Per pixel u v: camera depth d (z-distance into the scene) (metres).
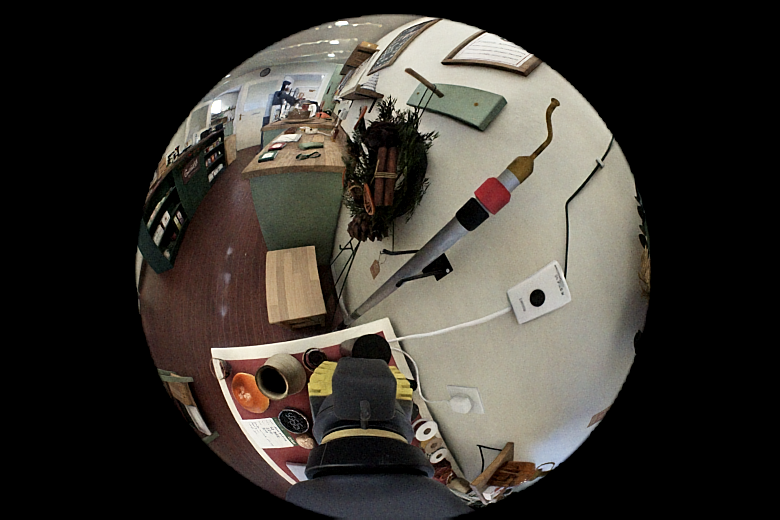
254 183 0.328
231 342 0.476
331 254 1.093
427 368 0.298
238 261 0.753
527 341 0.117
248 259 0.814
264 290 0.803
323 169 0.450
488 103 0.070
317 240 0.843
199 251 0.483
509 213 0.130
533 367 0.100
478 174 0.149
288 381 0.137
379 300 0.312
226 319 0.523
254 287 0.765
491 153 0.121
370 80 0.196
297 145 0.458
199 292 0.405
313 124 0.664
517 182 0.088
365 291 0.557
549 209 0.084
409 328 0.342
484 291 0.177
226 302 0.573
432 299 0.267
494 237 0.155
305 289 0.566
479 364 0.181
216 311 0.483
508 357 0.138
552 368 0.073
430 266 0.215
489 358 0.166
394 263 0.360
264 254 0.912
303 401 0.182
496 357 0.156
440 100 0.122
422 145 0.142
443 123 0.158
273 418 0.114
